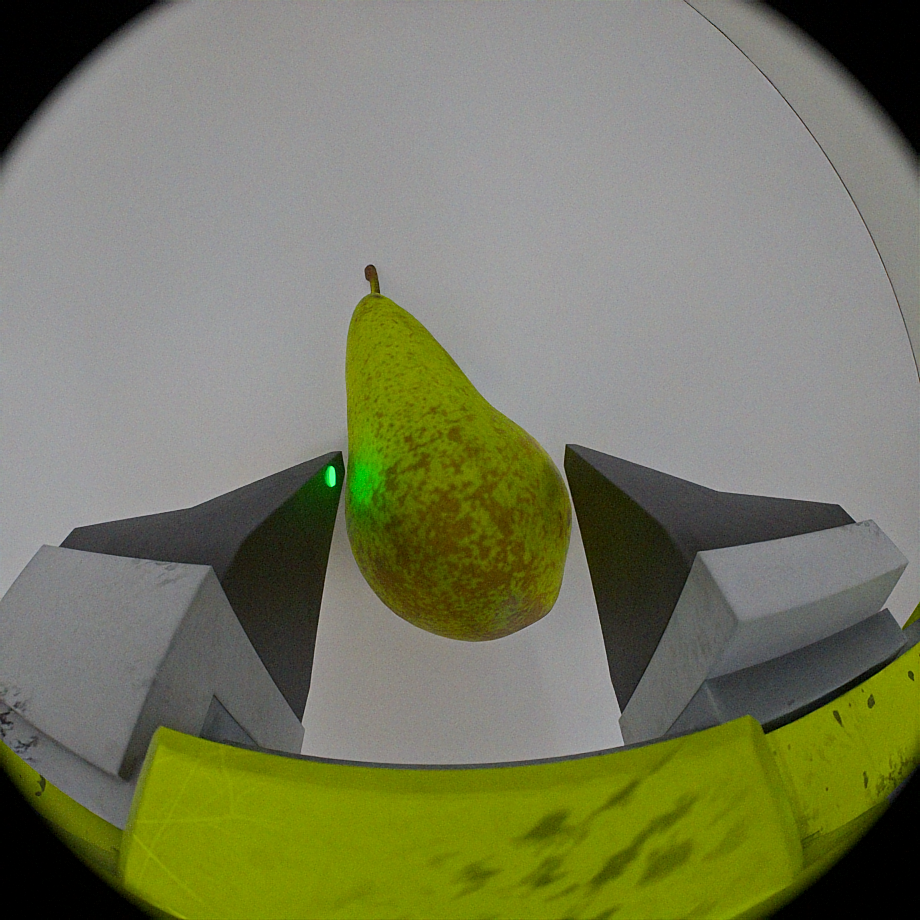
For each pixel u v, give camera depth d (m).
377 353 0.102
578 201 0.139
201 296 0.131
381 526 0.089
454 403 0.097
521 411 0.142
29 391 0.124
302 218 0.132
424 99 0.131
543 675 0.149
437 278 0.137
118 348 0.129
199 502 0.136
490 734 0.149
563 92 0.135
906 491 0.165
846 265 0.151
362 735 0.146
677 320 0.144
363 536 0.093
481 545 0.085
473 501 0.085
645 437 0.146
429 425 0.092
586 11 0.131
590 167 0.138
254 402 0.135
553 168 0.137
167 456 0.134
